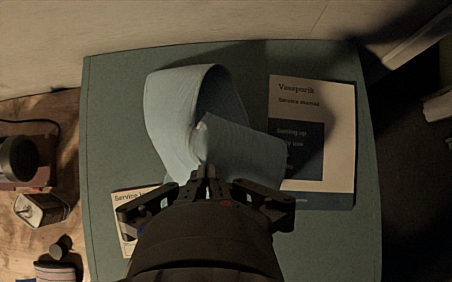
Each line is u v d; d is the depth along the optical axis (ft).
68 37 1.134
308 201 1.264
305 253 1.250
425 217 4.554
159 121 1.169
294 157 1.294
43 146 1.639
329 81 1.390
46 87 1.700
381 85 4.925
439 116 4.472
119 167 1.278
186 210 0.383
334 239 1.265
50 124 1.747
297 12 1.158
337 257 1.251
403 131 4.801
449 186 4.673
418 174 4.682
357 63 1.416
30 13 0.871
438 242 4.480
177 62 1.370
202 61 1.376
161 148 1.194
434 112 4.572
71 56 1.331
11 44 1.049
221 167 0.886
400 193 4.610
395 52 1.524
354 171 1.295
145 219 0.552
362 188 1.310
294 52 1.406
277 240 1.256
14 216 1.625
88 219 1.230
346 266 1.245
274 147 1.097
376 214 1.292
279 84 1.346
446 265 4.402
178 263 0.272
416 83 4.984
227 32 1.318
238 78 1.370
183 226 0.340
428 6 1.019
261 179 0.954
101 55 1.362
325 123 1.326
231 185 0.699
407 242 4.466
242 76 1.372
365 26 1.274
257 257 0.309
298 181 1.277
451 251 4.454
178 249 0.291
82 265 1.607
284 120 1.319
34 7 0.843
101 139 1.294
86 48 1.279
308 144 1.306
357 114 1.369
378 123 4.799
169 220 0.365
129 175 1.274
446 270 4.384
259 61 1.389
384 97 4.888
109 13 1.019
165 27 1.208
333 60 1.411
